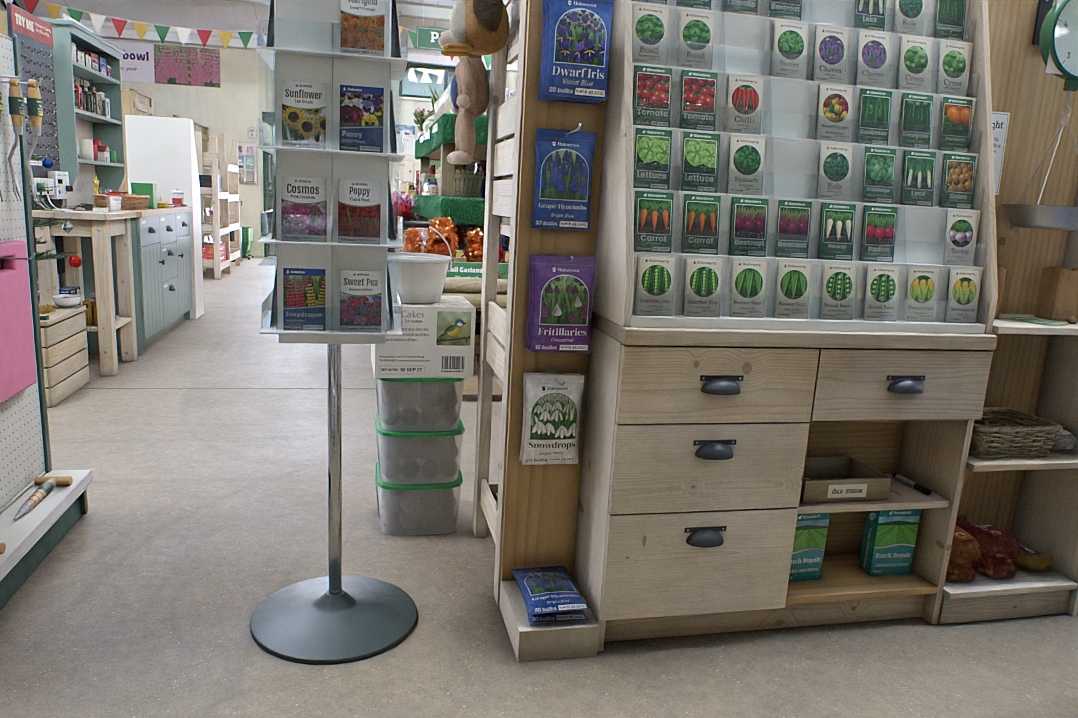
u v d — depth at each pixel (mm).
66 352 3656
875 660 1843
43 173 4060
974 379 1856
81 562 2105
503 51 2112
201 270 6166
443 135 3888
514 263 1821
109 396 3734
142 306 4597
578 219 1784
